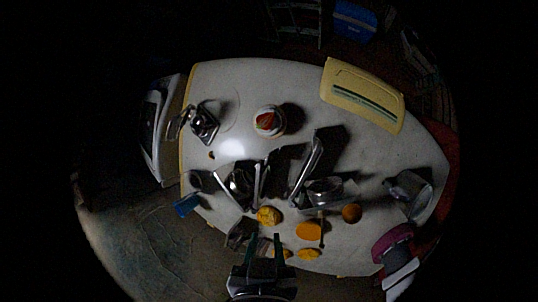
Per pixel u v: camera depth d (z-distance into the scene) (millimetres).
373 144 180
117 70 1198
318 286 289
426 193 62
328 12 558
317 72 196
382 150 173
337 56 767
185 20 896
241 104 272
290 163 257
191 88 328
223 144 315
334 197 164
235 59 258
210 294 200
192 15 887
